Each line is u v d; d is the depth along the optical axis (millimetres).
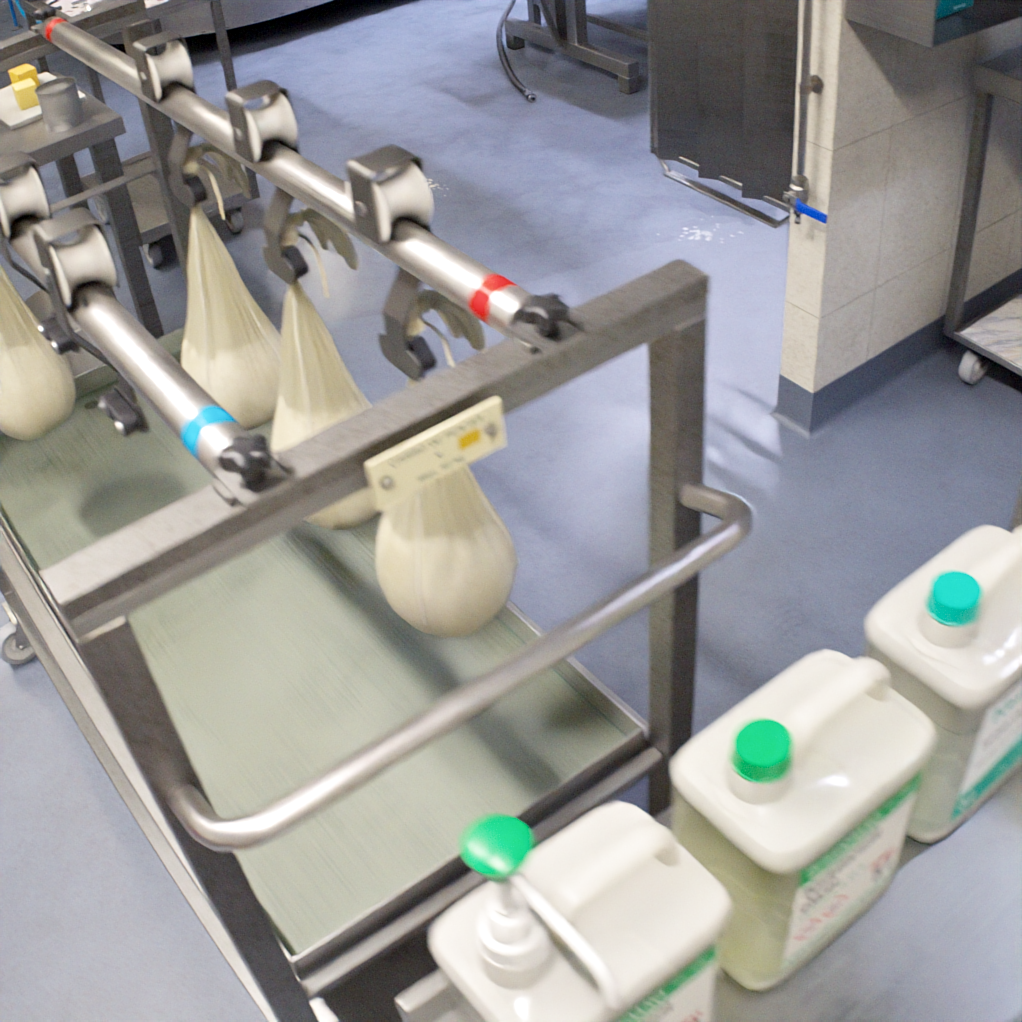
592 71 4478
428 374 3008
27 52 1762
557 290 3268
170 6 3056
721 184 3692
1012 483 2560
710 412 2817
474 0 5256
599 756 1434
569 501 2614
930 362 2912
